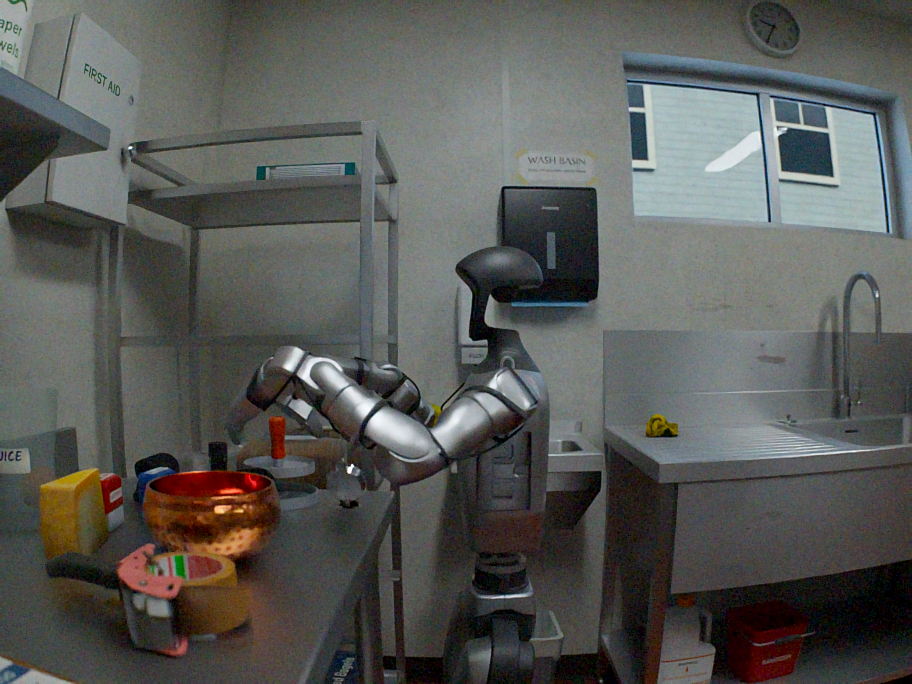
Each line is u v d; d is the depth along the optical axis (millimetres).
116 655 490
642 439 1853
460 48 2096
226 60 2101
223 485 879
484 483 1006
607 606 2072
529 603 1047
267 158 2109
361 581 807
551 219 1977
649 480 2122
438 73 2099
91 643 503
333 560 814
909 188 2130
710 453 1583
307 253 2115
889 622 1826
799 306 2105
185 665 494
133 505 1020
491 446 1003
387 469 822
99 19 1226
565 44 2093
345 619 689
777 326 2108
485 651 963
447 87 2099
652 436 1865
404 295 2115
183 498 710
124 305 1510
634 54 2110
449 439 844
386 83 2101
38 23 980
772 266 2103
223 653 528
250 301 2120
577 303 2035
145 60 1498
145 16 1452
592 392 2117
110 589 642
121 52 1168
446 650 1197
